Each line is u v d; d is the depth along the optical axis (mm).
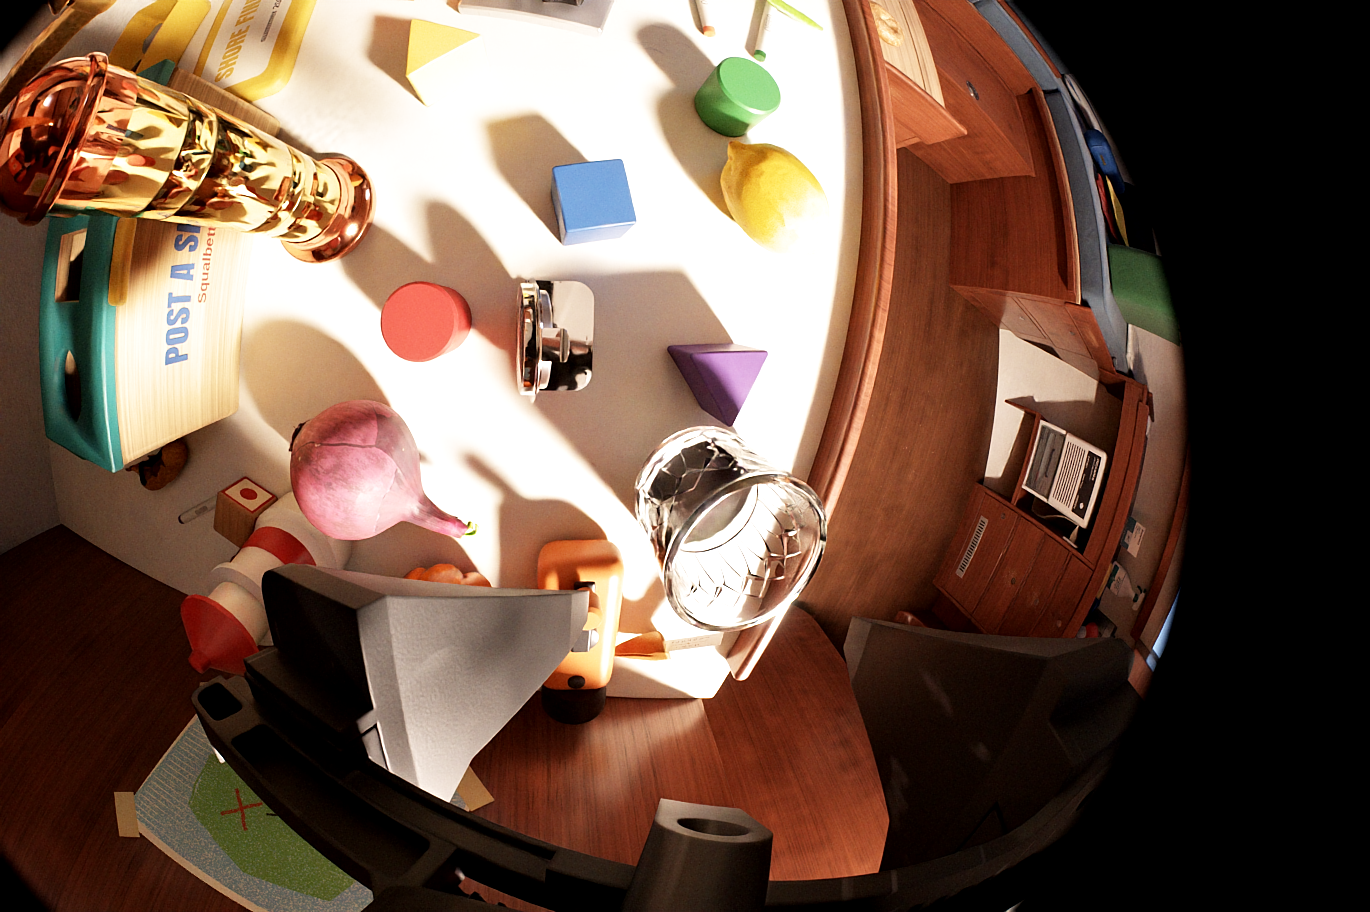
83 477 268
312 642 58
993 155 364
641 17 147
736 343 215
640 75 165
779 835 423
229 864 107
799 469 239
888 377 906
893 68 200
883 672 59
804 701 742
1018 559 700
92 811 75
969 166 496
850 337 204
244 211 116
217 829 126
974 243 624
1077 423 520
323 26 148
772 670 852
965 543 1003
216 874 96
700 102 160
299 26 139
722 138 175
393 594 58
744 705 746
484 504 253
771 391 223
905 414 937
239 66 145
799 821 441
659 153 182
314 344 224
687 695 310
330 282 212
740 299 207
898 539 1081
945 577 1077
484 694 76
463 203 197
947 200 680
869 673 65
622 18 149
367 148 184
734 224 193
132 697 179
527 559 265
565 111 176
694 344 215
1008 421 848
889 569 1123
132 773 125
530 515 255
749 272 201
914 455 978
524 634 87
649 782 231
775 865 364
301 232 165
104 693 165
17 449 210
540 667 94
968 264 673
